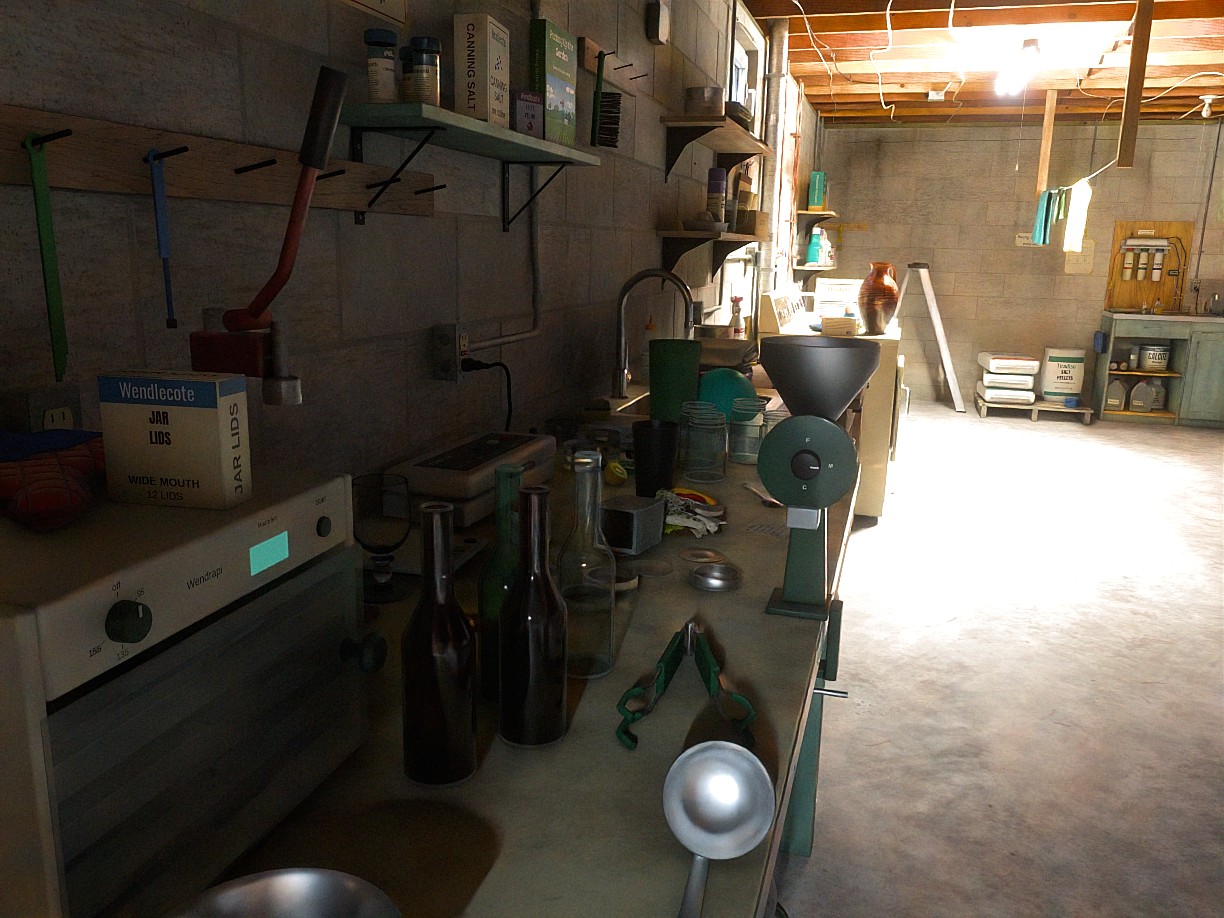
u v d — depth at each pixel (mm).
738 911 655
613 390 2683
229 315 1028
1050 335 8432
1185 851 2207
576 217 2452
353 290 1492
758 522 1587
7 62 897
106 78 1007
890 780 2475
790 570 1197
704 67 3725
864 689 2987
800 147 6964
